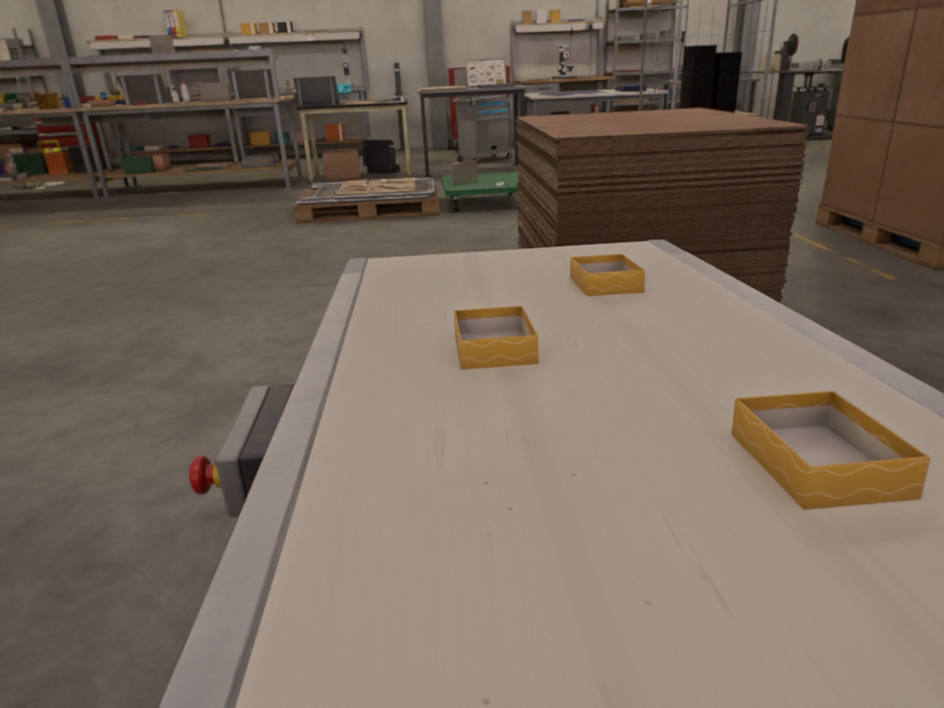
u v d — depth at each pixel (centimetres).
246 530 51.5
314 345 90.7
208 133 956.3
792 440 59.7
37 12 878.0
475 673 37.3
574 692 35.9
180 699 36.9
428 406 70.3
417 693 36.2
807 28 969.9
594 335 88.7
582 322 94.0
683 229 252.9
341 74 940.3
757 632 39.2
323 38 891.0
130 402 259.9
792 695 35.1
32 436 238.1
